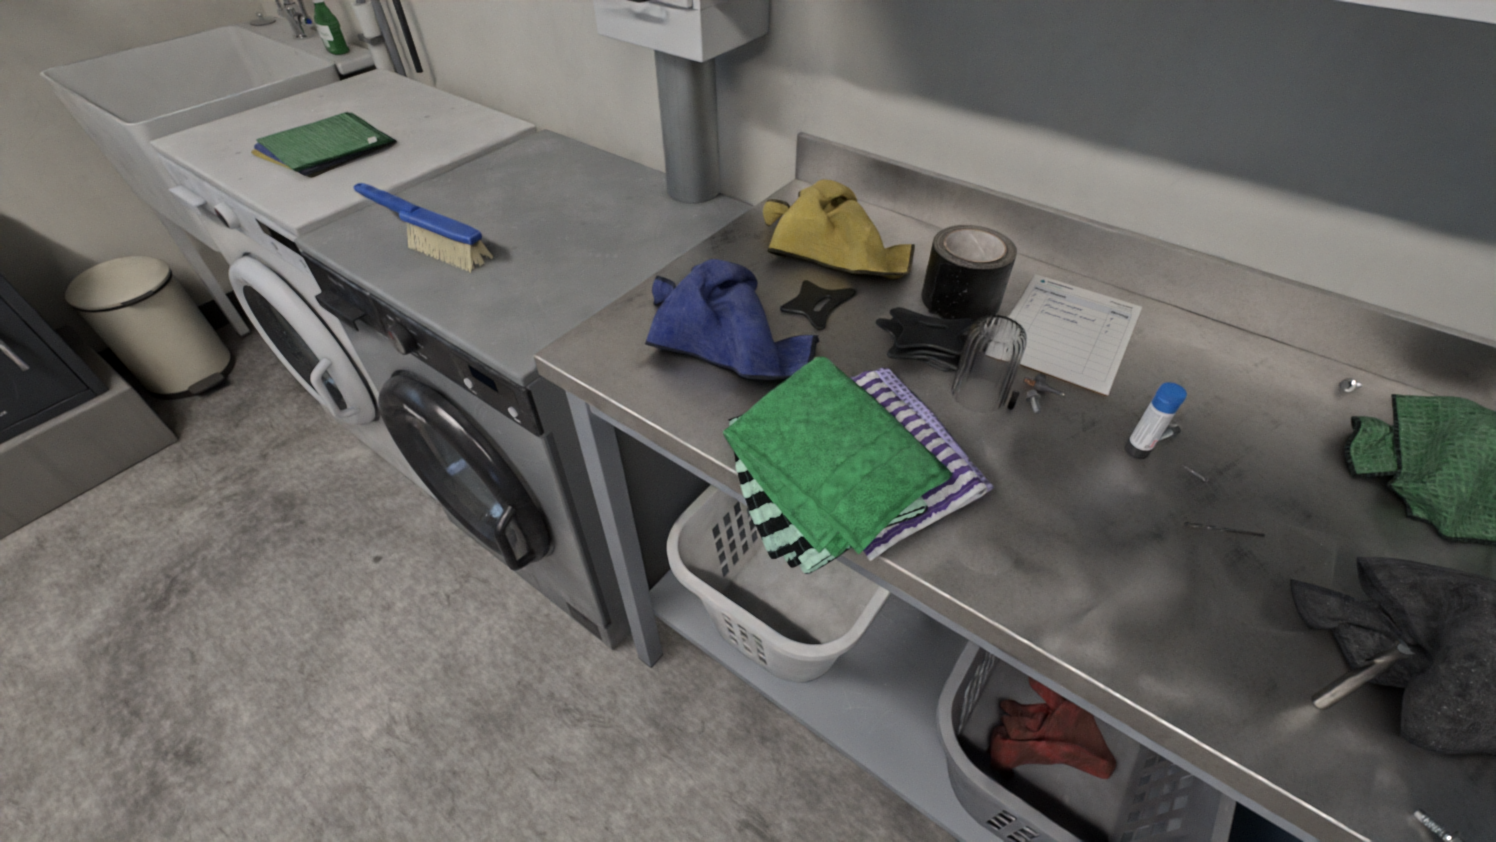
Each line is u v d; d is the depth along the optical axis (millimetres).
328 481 1878
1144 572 650
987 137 982
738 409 805
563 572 1374
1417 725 524
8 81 1724
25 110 1769
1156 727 560
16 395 1665
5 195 1806
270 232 1280
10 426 1681
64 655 1528
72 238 1950
